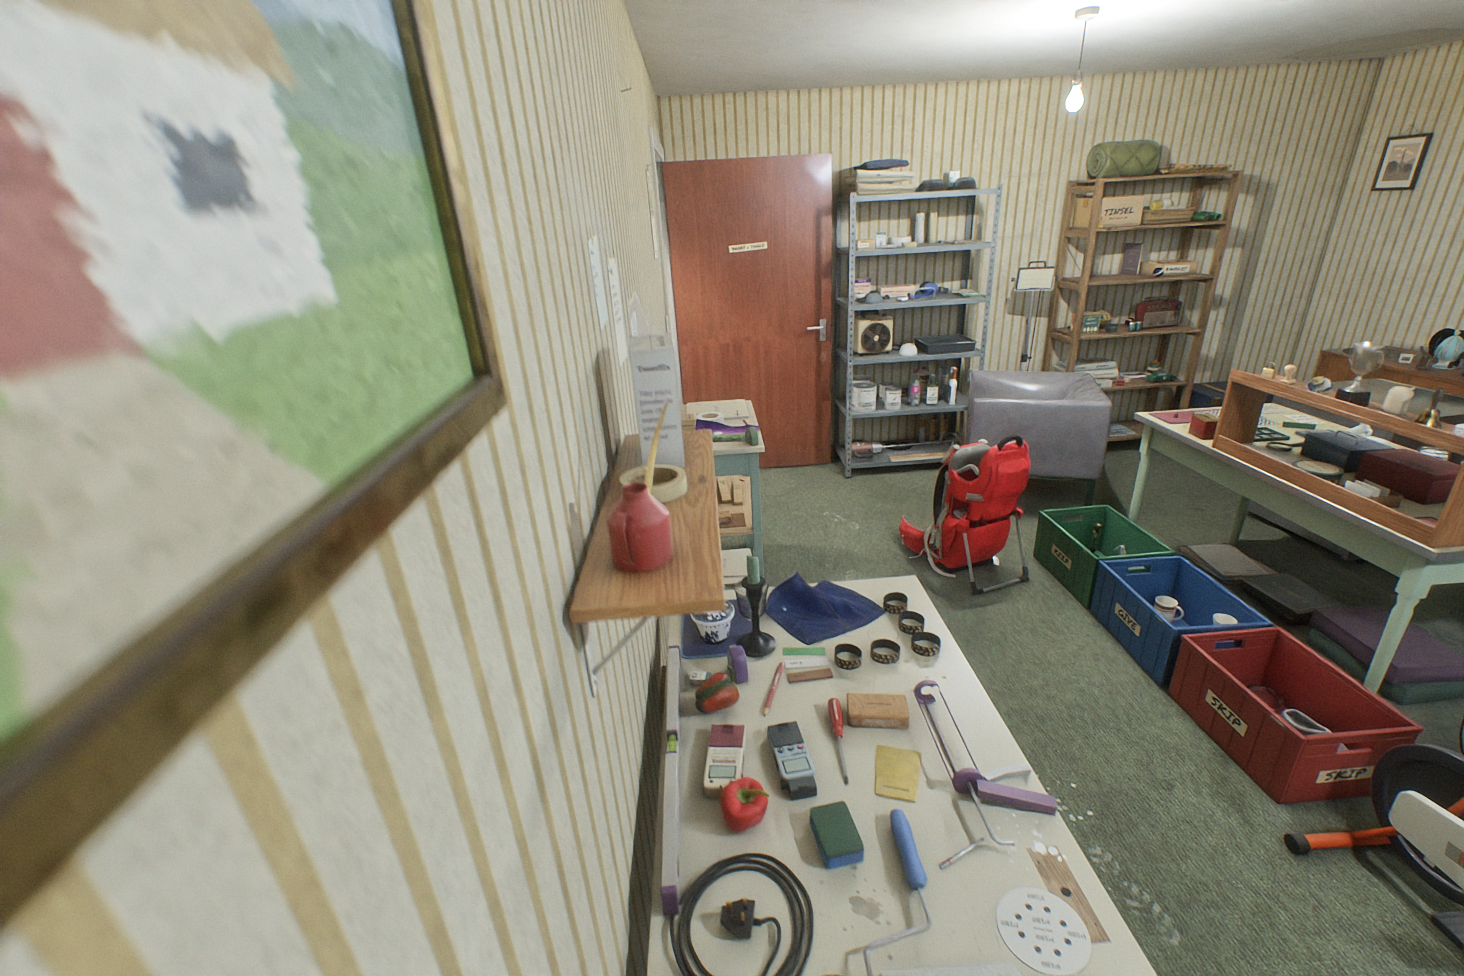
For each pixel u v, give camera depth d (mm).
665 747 1291
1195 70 4065
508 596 544
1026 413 3549
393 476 321
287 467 259
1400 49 3870
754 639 1544
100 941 182
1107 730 2325
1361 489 2173
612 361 1254
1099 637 2802
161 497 200
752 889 1016
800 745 1238
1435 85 3830
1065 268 4489
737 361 4429
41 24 174
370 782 319
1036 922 950
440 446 379
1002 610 3015
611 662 1005
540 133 788
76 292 178
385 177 360
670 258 4188
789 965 914
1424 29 3340
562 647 711
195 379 216
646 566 775
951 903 982
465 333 459
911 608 1683
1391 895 1759
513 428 591
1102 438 3484
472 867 433
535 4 815
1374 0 2690
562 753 680
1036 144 4167
